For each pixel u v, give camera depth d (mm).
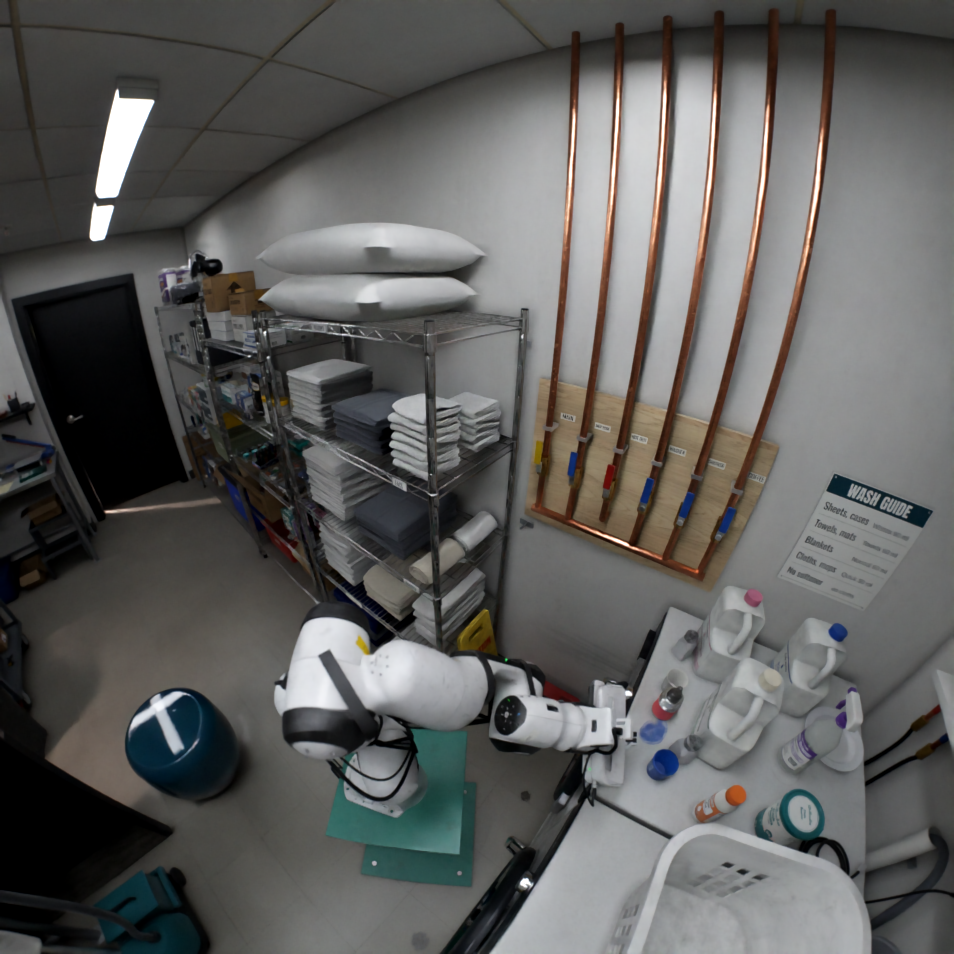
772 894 330
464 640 1467
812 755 543
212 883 866
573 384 1088
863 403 602
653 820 576
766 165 508
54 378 2280
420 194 1125
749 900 358
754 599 779
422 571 1212
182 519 2966
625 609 1277
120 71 489
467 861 1077
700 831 384
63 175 905
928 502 545
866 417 606
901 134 339
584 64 652
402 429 1018
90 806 694
